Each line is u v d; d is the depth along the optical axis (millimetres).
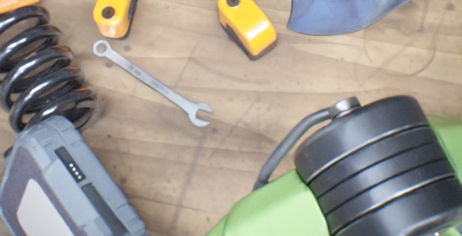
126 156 913
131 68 945
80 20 977
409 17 954
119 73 949
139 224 730
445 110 910
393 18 955
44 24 896
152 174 904
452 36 942
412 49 939
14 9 891
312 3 926
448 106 912
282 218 404
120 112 932
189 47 956
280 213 405
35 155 746
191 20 969
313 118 424
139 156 912
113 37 947
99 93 942
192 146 913
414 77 927
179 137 917
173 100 929
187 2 977
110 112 933
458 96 915
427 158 382
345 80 930
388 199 373
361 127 385
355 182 380
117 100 937
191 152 910
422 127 394
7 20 882
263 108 924
